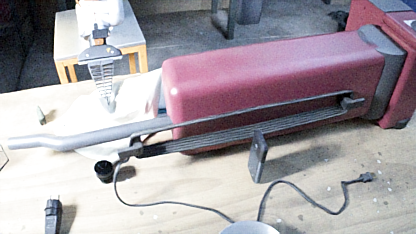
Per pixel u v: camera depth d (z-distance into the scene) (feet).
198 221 2.267
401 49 2.414
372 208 2.330
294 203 2.380
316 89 2.445
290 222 2.263
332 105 2.618
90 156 2.614
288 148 2.779
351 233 2.182
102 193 2.408
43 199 2.335
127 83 2.971
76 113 2.746
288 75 2.301
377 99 2.692
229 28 8.647
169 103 2.298
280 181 2.508
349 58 2.365
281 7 10.607
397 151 2.758
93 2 2.856
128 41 3.752
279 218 2.288
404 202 2.356
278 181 2.507
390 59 2.398
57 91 3.266
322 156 2.716
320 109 2.575
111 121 2.761
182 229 2.218
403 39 2.427
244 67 2.299
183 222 2.258
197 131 2.451
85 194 2.393
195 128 2.425
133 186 2.467
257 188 2.479
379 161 2.674
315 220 2.271
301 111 2.574
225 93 2.262
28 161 2.592
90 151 2.673
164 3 9.787
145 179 2.518
